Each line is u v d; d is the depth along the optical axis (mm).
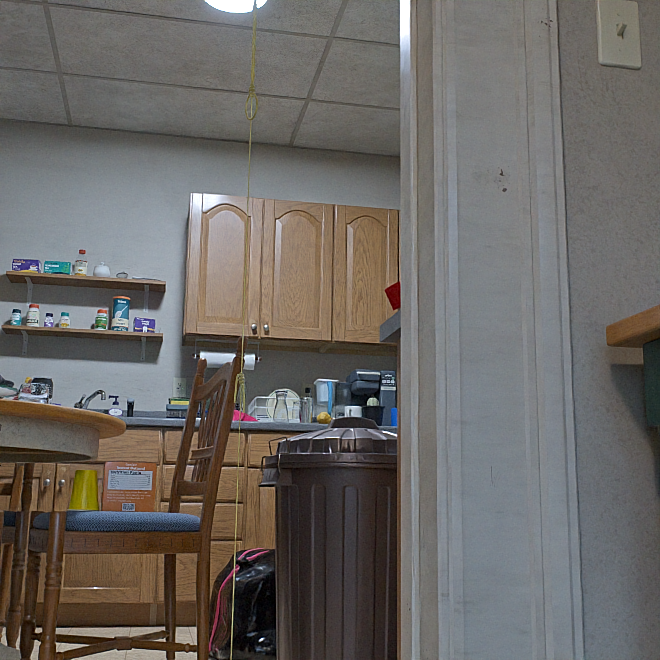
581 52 1330
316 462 2429
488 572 1125
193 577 3904
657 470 1216
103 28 3873
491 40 1286
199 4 3676
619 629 1159
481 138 1250
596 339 1238
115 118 4750
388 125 4782
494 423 1167
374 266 4689
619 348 1242
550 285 1208
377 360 4922
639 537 1191
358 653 2348
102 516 2301
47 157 4793
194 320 4442
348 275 4657
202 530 2421
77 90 4442
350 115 4670
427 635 1144
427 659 1139
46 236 4705
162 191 4879
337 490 2425
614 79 1332
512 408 1176
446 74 1258
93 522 2278
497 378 1181
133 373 4648
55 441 2353
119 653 3137
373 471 2435
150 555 3888
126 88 4413
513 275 1216
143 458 3967
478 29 1285
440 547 1122
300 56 4077
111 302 4701
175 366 4698
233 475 4028
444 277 1199
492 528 1137
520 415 1176
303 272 4606
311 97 4474
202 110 4641
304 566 2430
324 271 4628
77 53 4086
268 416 4593
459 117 1249
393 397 4493
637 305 1262
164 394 4657
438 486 1139
